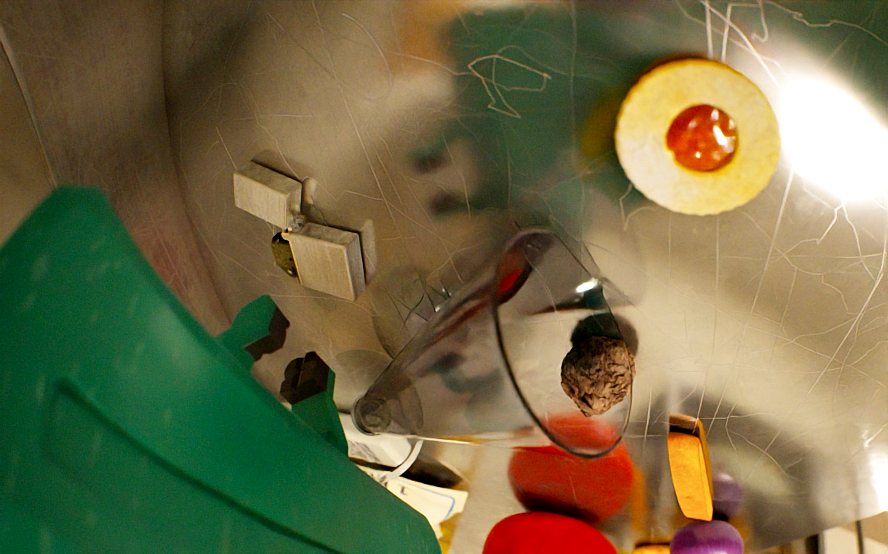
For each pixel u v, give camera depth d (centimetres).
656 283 15.7
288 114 10.6
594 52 8.6
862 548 127.0
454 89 10.1
